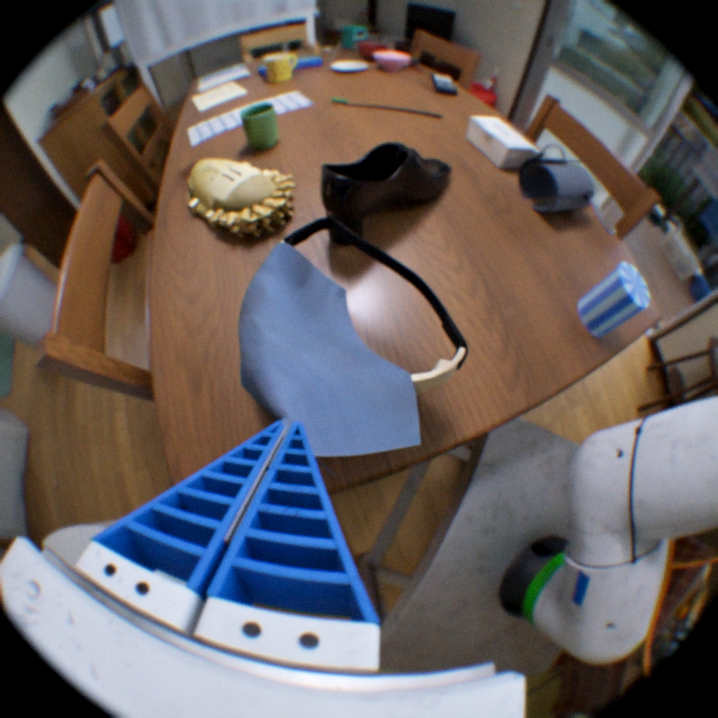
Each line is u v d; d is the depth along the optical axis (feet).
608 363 3.446
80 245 0.834
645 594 0.319
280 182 1.185
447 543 1.143
